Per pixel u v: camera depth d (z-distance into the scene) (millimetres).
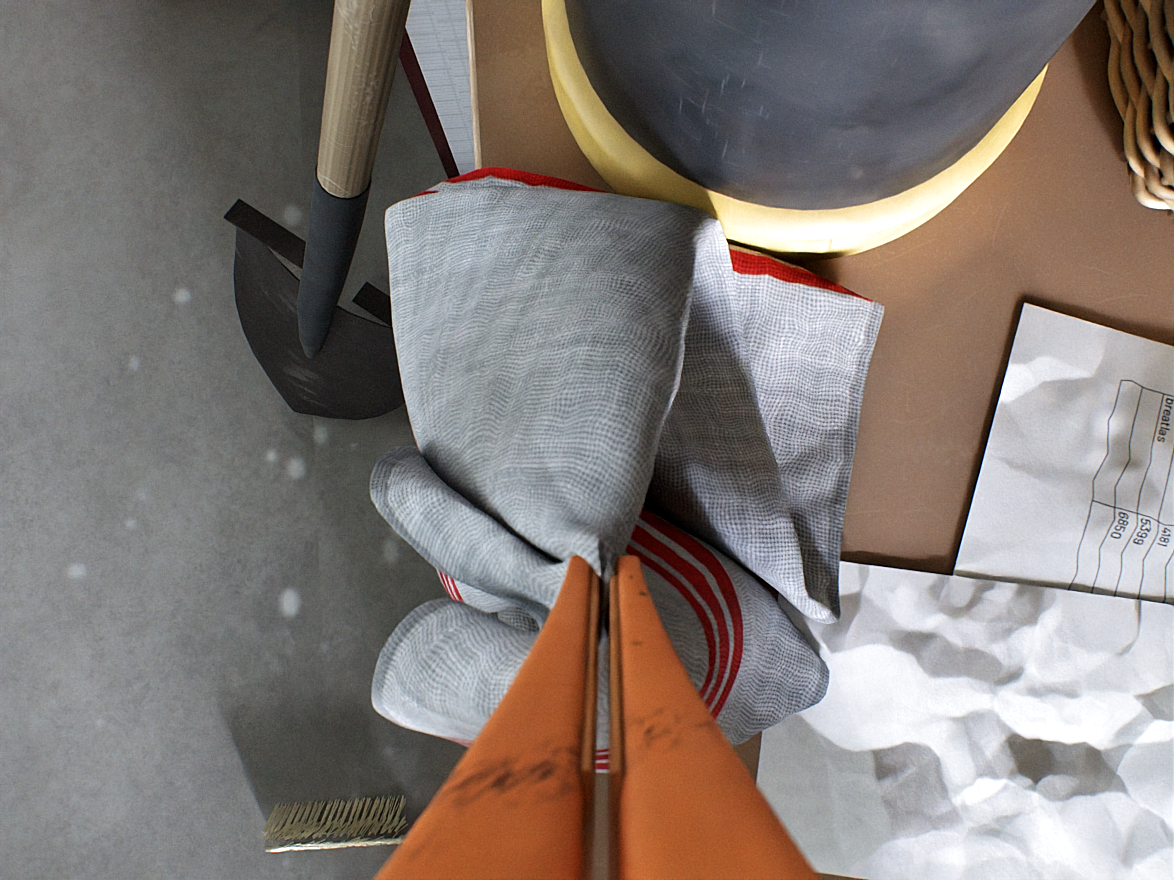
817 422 292
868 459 293
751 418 279
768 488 267
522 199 264
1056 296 297
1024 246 299
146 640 1118
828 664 286
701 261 281
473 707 172
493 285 245
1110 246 299
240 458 1138
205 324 1153
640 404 182
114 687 1113
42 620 1121
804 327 287
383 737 1106
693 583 232
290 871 1092
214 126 1177
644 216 243
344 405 1084
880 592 288
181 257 1161
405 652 191
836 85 201
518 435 198
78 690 1113
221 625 1119
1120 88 293
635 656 117
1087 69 304
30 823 1099
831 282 284
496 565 182
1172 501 287
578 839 85
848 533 291
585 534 155
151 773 1103
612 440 177
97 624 1120
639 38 221
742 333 287
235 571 1125
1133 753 282
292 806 1099
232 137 1175
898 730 284
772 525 264
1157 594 285
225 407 1143
